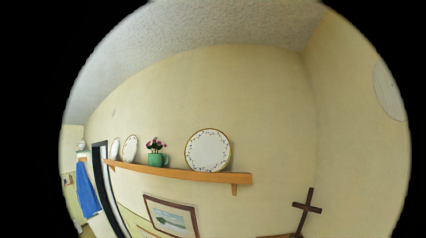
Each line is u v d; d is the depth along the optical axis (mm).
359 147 171
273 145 417
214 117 423
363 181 144
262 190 432
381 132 78
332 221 235
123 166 373
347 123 215
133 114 448
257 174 429
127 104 448
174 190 458
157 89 428
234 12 160
